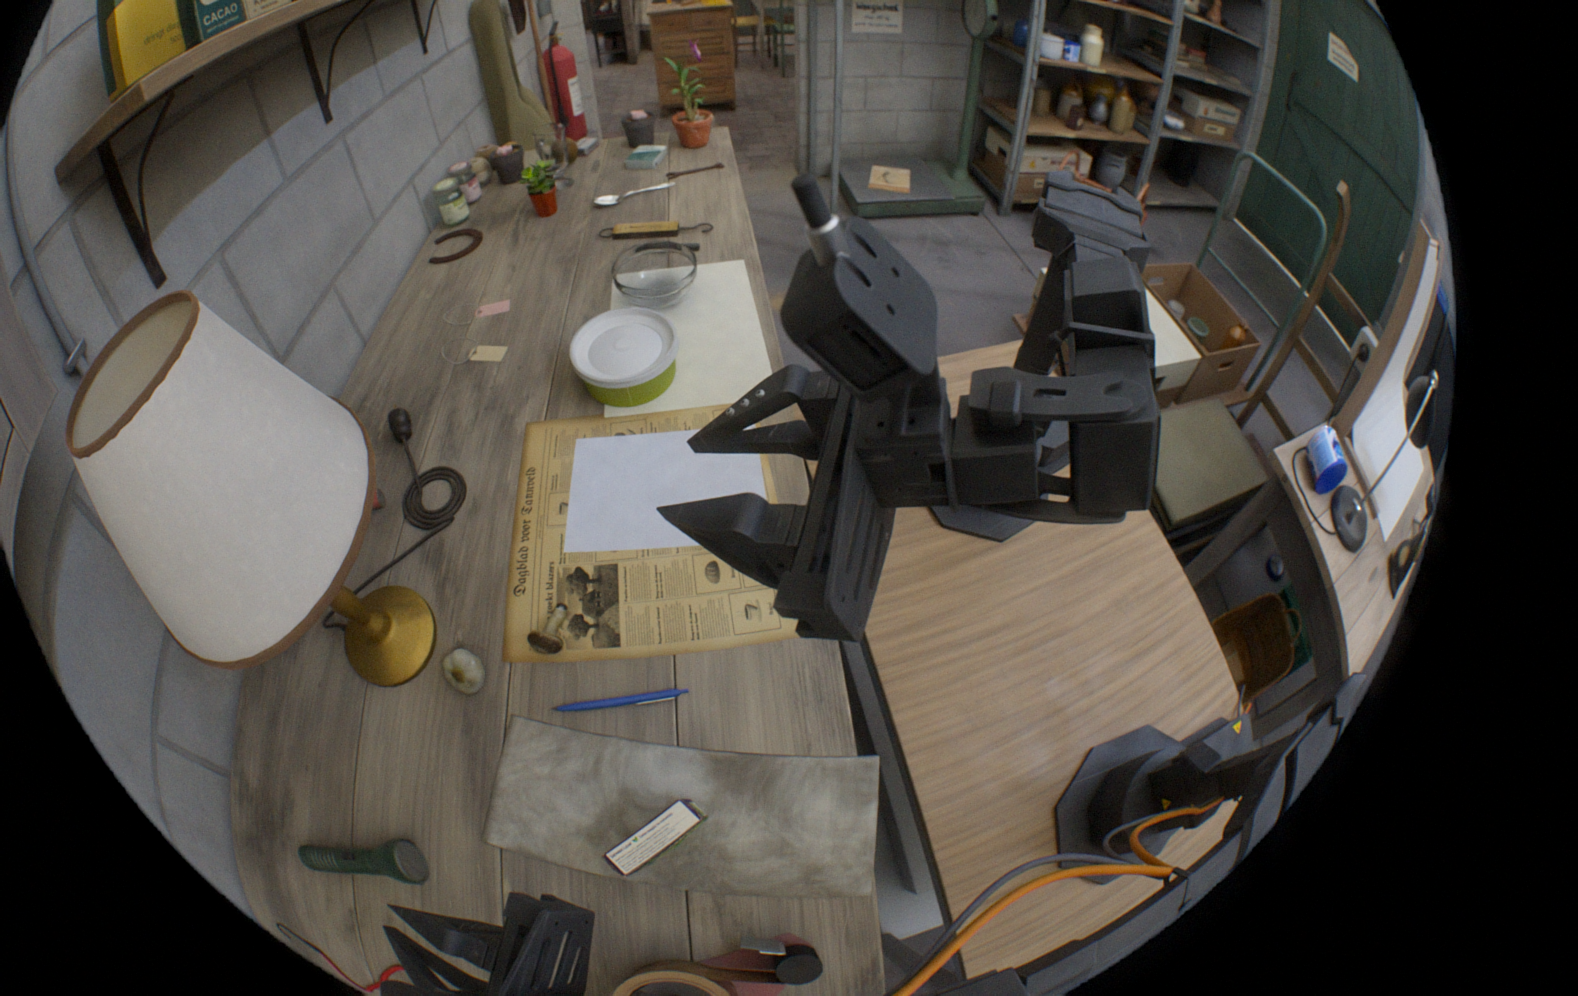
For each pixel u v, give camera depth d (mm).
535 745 427
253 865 213
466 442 728
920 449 197
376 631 471
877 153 3040
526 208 1238
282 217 680
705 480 663
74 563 214
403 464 701
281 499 278
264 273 638
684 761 417
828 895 301
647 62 5550
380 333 930
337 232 836
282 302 680
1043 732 439
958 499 211
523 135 1633
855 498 203
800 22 2528
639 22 5497
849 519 195
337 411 385
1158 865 97
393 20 979
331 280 818
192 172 472
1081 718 438
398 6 991
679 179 1278
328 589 291
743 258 1010
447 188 1147
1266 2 1629
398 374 842
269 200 647
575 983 115
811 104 2797
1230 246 2457
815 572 200
